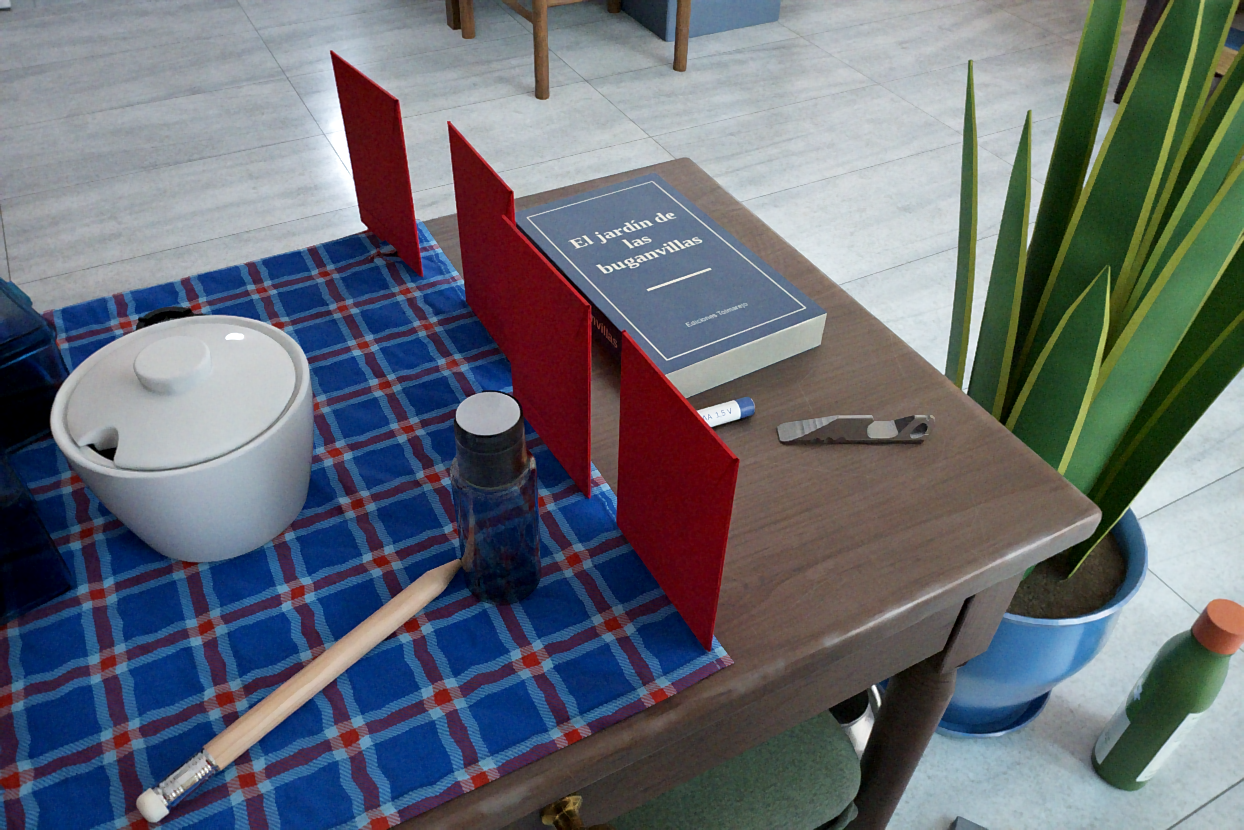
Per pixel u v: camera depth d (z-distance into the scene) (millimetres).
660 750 442
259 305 580
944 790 998
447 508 466
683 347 523
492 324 553
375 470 484
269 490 418
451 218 657
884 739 635
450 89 2166
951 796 993
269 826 353
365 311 578
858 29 2472
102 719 382
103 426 396
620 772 436
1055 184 757
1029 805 988
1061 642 881
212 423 397
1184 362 834
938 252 1729
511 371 508
